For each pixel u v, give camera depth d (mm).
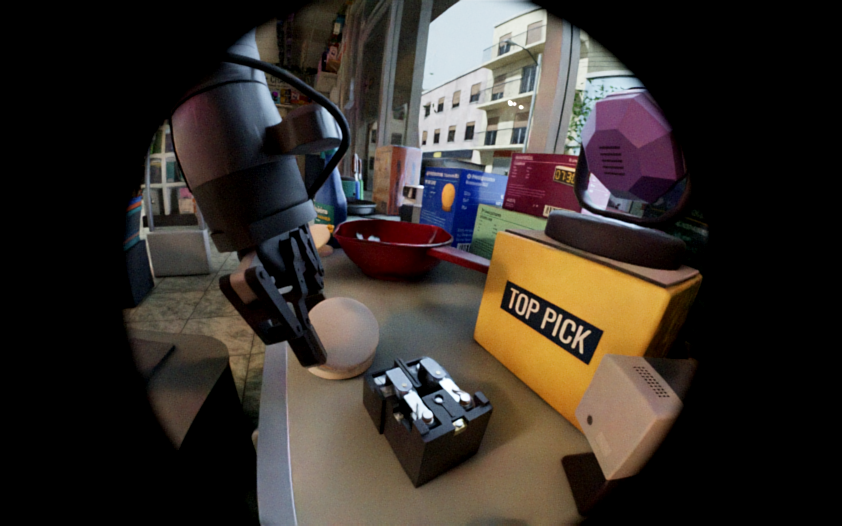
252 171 146
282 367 234
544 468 168
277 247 176
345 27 2719
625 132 177
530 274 234
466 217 607
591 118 209
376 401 181
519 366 253
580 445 187
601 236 191
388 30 1607
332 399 209
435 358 275
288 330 165
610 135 190
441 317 359
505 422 206
